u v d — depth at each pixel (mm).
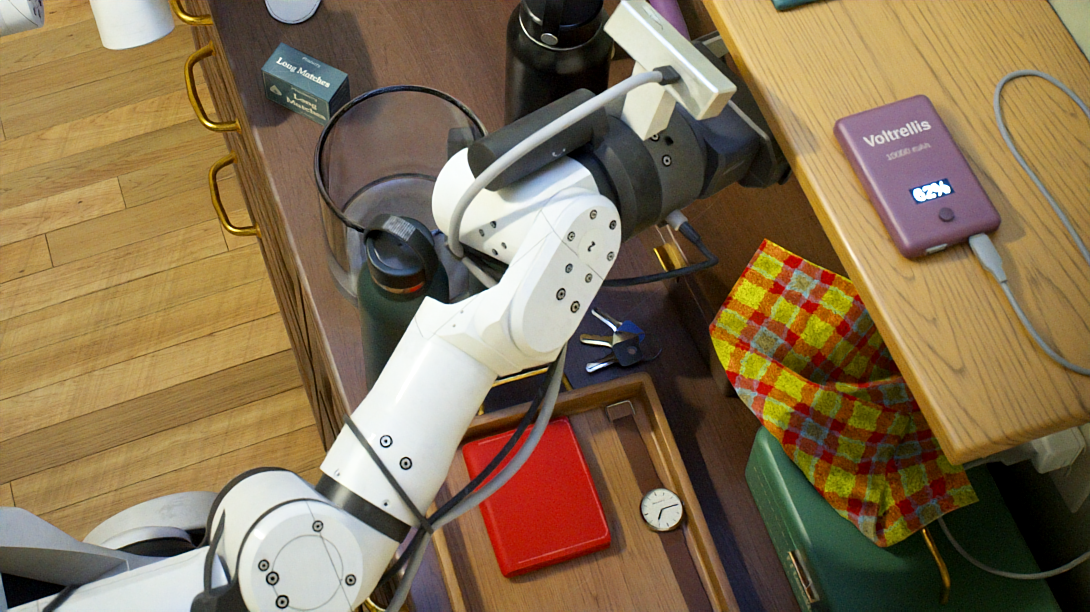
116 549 1773
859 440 1446
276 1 1813
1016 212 1168
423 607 1480
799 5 1259
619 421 1554
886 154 1175
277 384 2521
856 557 1408
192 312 2585
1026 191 1176
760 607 1474
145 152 2735
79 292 2608
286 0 1814
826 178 1185
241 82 1767
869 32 1248
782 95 1221
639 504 1508
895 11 1257
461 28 1796
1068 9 1241
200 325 2573
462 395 1169
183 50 2837
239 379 2527
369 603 1608
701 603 1468
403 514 1154
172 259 2633
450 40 1788
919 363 1112
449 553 1474
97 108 2781
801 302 1521
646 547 1497
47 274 2625
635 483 1526
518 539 1484
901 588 1394
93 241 2653
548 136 1138
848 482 1422
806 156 1194
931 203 1154
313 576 1106
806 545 1415
